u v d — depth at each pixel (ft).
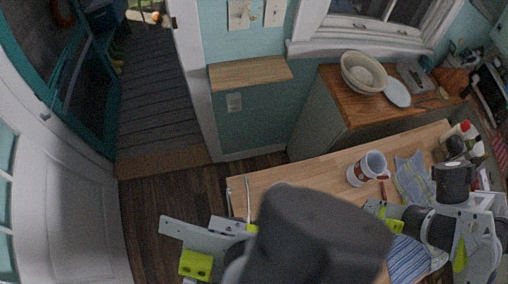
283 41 2.423
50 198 2.019
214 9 1.794
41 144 2.033
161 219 0.624
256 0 1.815
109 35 5.478
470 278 0.352
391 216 0.905
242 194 2.101
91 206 3.224
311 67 3.001
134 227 4.313
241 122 3.948
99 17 4.968
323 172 2.272
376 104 2.684
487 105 3.113
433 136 2.669
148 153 5.251
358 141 3.426
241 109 3.561
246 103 3.442
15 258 0.751
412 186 2.106
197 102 2.989
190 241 0.573
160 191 4.825
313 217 0.234
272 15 2.014
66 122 2.942
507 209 0.336
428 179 2.175
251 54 2.504
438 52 3.154
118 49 6.824
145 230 4.325
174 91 6.249
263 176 2.205
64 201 2.385
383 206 0.974
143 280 3.717
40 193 1.784
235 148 4.936
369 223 0.250
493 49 2.847
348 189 2.197
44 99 2.209
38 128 1.986
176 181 4.989
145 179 4.918
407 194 2.124
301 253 0.185
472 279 0.338
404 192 2.139
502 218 0.341
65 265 1.758
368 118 2.552
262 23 2.106
